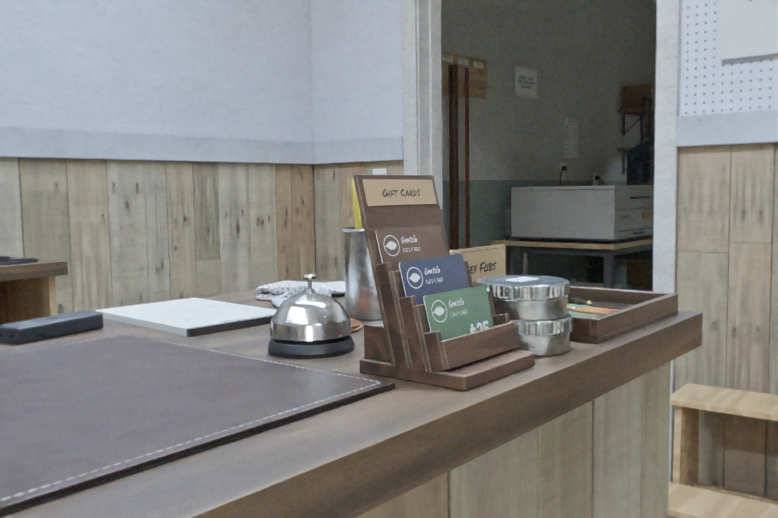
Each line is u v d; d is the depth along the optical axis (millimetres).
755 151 2194
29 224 2381
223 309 941
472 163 4252
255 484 395
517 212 4296
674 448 2179
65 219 2469
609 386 715
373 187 634
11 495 373
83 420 495
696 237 2317
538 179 4831
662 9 2314
